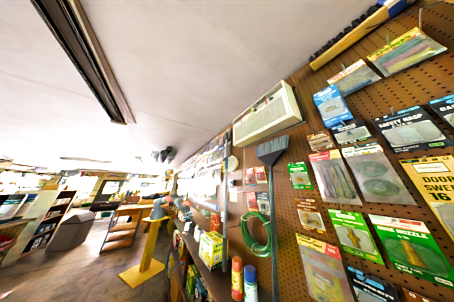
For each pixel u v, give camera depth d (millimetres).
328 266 443
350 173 475
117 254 2087
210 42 683
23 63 809
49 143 2384
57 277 1562
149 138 2093
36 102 1193
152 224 1911
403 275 332
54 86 996
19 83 970
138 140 2191
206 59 775
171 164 4688
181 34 648
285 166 730
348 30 553
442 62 362
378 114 449
